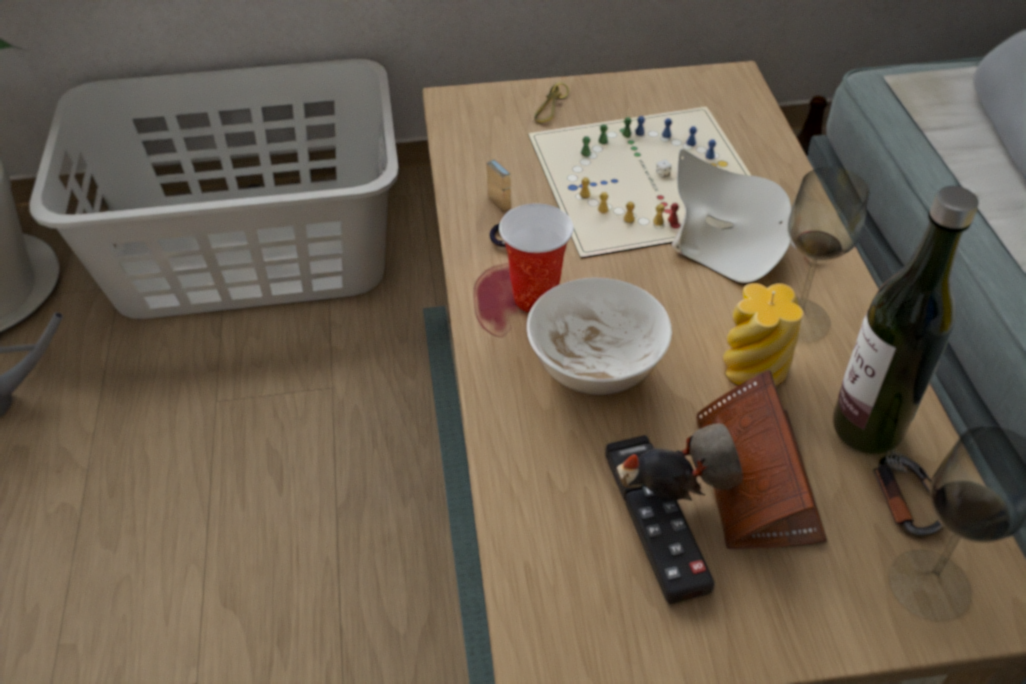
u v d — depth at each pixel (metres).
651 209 1.279
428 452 1.591
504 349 1.121
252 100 1.885
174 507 1.526
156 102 1.860
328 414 1.646
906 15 2.018
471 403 1.069
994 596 0.910
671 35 1.971
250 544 1.480
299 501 1.531
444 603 1.412
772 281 1.191
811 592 0.914
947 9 2.023
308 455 1.590
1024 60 1.347
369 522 1.504
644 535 0.933
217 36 1.833
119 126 1.878
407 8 1.849
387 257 1.903
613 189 1.307
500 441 1.034
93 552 1.474
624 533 0.958
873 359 0.932
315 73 1.870
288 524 1.503
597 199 1.294
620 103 1.445
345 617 1.399
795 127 2.169
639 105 1.441
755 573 0.928
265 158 1.963
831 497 0.984
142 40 1.818
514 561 0.939
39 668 1.353
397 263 1.892
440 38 1.902
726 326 1.142
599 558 0.940
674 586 0.896
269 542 1.482
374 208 1.673
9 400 1.656
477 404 1.068
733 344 1.055
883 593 0.913
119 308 1.782
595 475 1.004
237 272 1.873
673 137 1.383
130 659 1.361
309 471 1.569
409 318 1.793
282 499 1.534
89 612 1.409
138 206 1.974
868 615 0.898
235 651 1.367
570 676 0.862
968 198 0.820
